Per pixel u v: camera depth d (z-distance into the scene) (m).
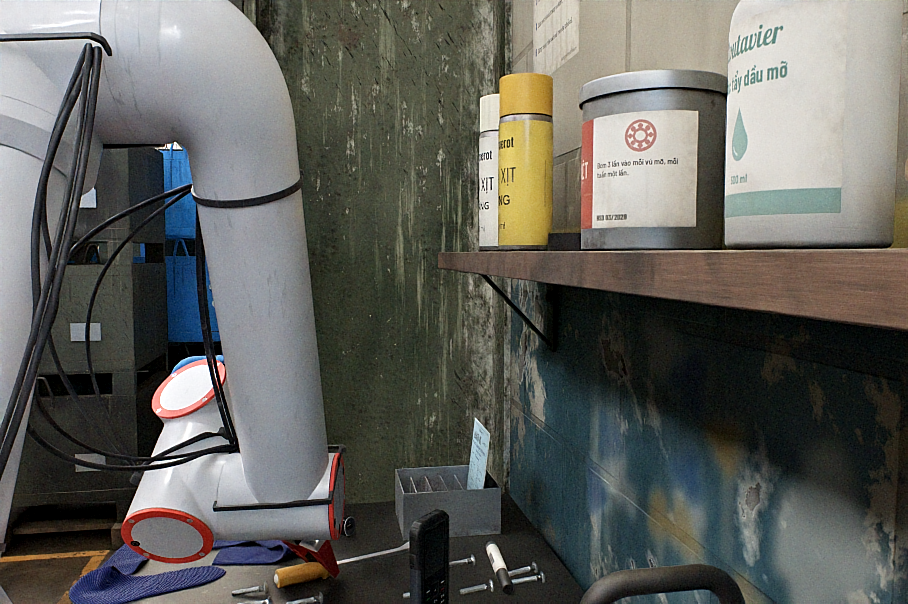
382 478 1.372
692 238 0.497
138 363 3.133
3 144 0.416
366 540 1.043
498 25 1.307
